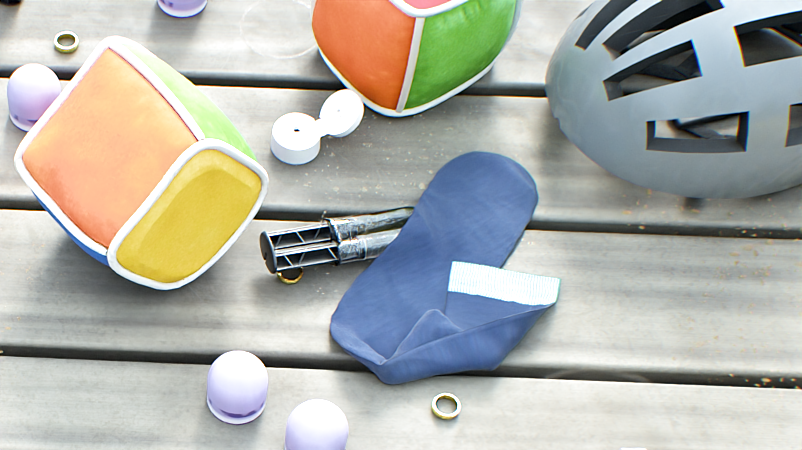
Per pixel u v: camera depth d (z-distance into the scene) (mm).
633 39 1307
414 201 1352
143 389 1256
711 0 1289
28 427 1238
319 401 1196
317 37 1396
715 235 1350
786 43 1442
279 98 1412
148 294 1303
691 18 1431
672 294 1301
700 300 1298
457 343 1250
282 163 1374
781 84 1267
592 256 1321
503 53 1438
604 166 1325
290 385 1257
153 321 1289
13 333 1284
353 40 1345
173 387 1257
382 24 1311
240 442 1230
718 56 1261
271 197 1355
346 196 1355
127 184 1181
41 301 1300
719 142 1300
